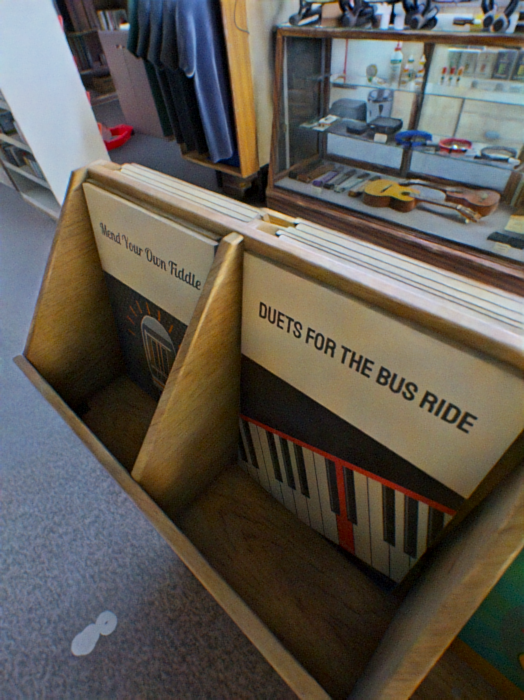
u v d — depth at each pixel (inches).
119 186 15.79
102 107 185.27
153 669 37.57
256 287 12.29
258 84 81.80
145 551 45.10
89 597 42.29
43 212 109.11
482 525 9.29
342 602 15.27
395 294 9.37
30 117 82.02
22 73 77.58
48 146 87.05
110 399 23.29
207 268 13.14
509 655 11.89
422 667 8.50
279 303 11.88
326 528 16.21
